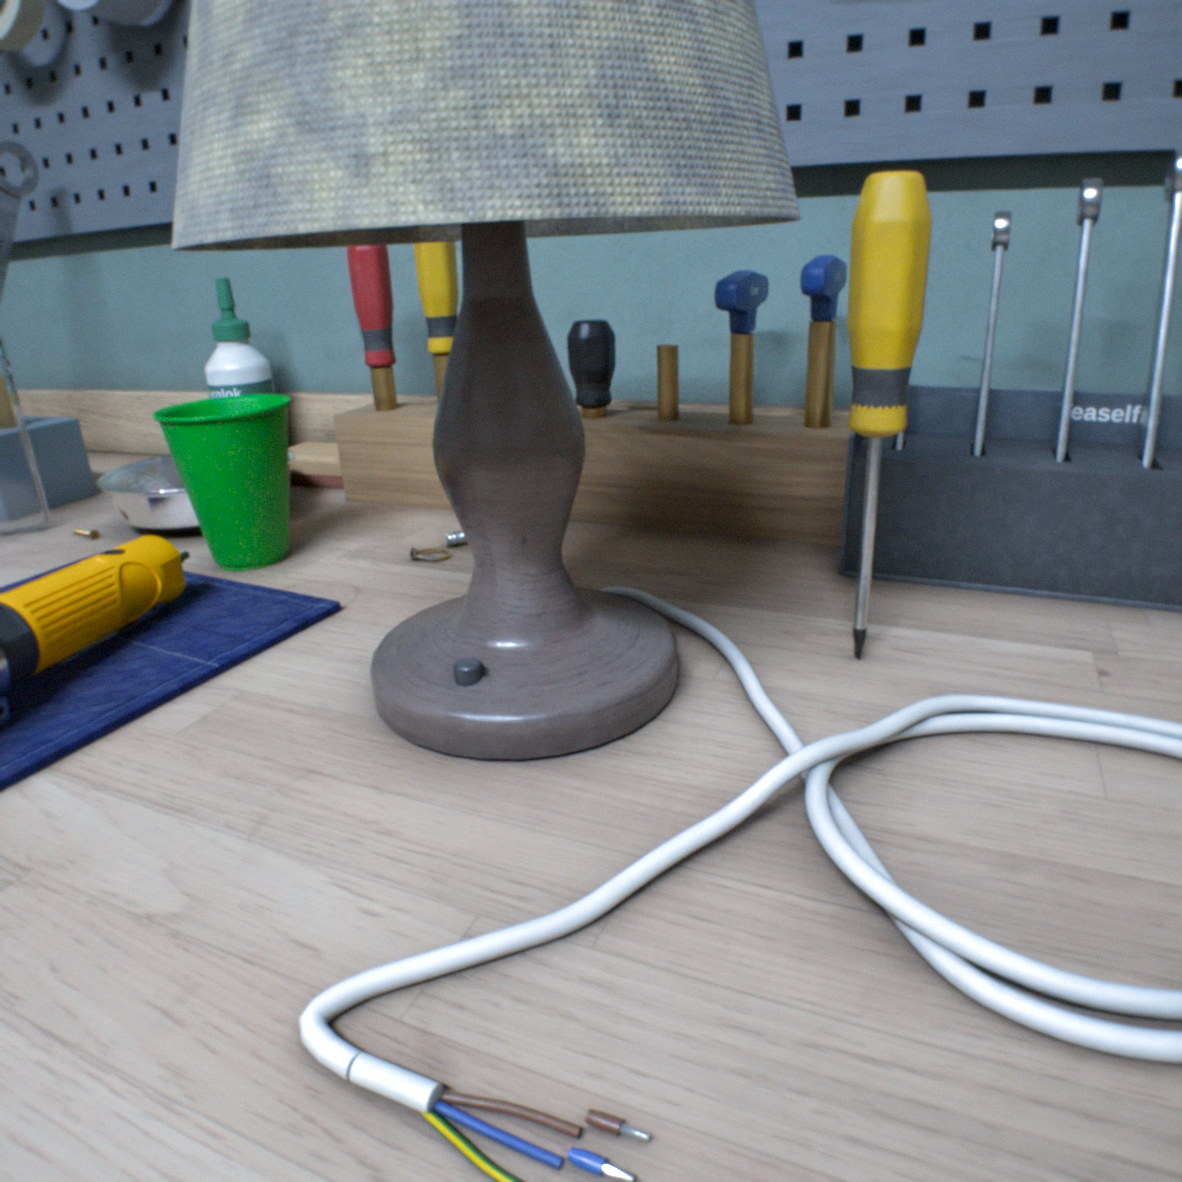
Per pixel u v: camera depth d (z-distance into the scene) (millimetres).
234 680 400
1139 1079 188
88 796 314
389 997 223
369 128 210
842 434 522
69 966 234
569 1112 190
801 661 395
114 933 246
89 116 803
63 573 406
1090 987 202
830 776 309
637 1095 193
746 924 242
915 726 326
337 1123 188
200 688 394
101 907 257
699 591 481
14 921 251
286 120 216
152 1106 193
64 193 824
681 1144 181
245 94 222
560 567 363
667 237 626
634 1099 192
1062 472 426
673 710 358
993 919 238
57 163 813
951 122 508
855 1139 180
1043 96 500
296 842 285
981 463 443
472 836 285
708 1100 191
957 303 563
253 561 543
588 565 528
